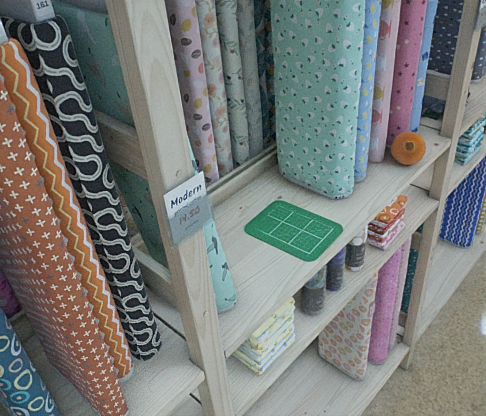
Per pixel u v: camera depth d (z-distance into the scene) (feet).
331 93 3.205
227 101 3.733
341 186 3.614
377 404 5.955
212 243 2.554
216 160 3.796
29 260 1.786
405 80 3.783
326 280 3.804
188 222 2.051
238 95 3.679
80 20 1.825
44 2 1.630
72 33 1.915
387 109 3.750
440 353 6.437
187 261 2.174
